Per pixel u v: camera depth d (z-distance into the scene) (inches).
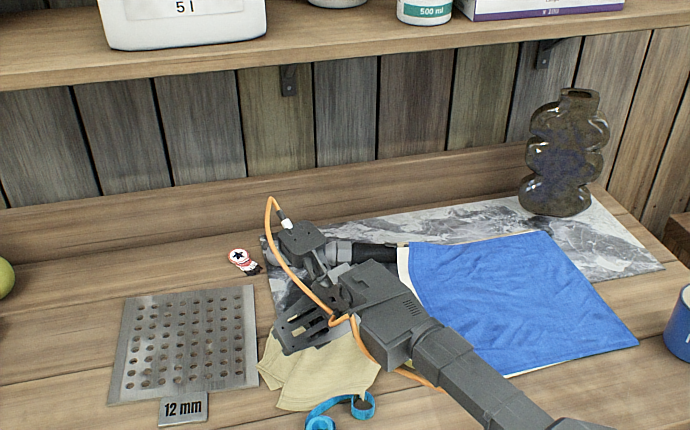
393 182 44.62
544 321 36.68
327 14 33.34
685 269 40.75
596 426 19.97
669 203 56.04
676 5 34.79
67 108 37.42
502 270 40.14
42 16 32.90
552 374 33.74
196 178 42.40
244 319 36.68
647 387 33.07
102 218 40.36
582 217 45.12
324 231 43.67
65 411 31.71
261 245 42.38
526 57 43.44
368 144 44.25
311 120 41.95
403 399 32.39
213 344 35.11
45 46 29.49
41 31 31.10
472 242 42.45
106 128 38.79
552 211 44.50
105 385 33.04
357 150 44.30
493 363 34.12
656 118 49.84
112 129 38.92
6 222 38.81
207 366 34.10
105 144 39.38
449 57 41.90
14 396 32.45
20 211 38.93
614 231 43.80
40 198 40.34
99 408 31.87
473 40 31.88
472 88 43.80
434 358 22.28
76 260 41.23
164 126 39.65
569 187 43.11
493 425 20.52
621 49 45.05
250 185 41.74
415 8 31.35
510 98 45.66
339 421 31.30
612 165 51.91
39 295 38.54
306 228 29.74
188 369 33.67
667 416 31.61
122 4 27.52
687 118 50.63
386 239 42.97
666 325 36.70
